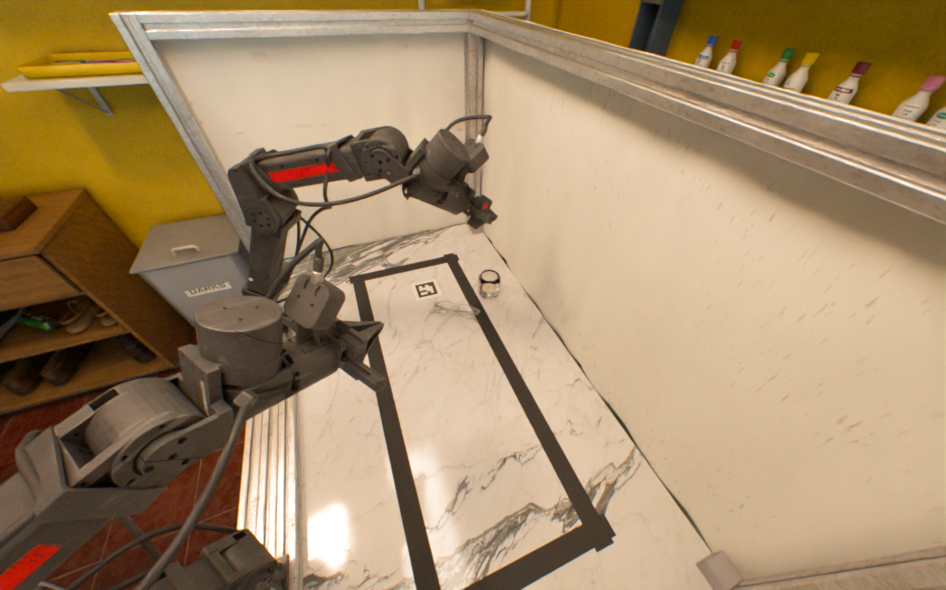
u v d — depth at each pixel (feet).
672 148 1.473
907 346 0.951
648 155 1.592
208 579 1.234
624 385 2.233
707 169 1.341
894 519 1.069
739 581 1.668
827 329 1.111
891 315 0.962
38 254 3.522
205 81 2.421
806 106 0.924
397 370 2.618
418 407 2.404
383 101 2.930
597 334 2.366
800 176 1.085
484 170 3.536
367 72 2.754
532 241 2.897
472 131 3.258
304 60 2.551
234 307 0.956
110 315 4.584
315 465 2.111
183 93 2.381
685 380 1.736
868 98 2.463
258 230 1.936
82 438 0.799
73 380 4.819
